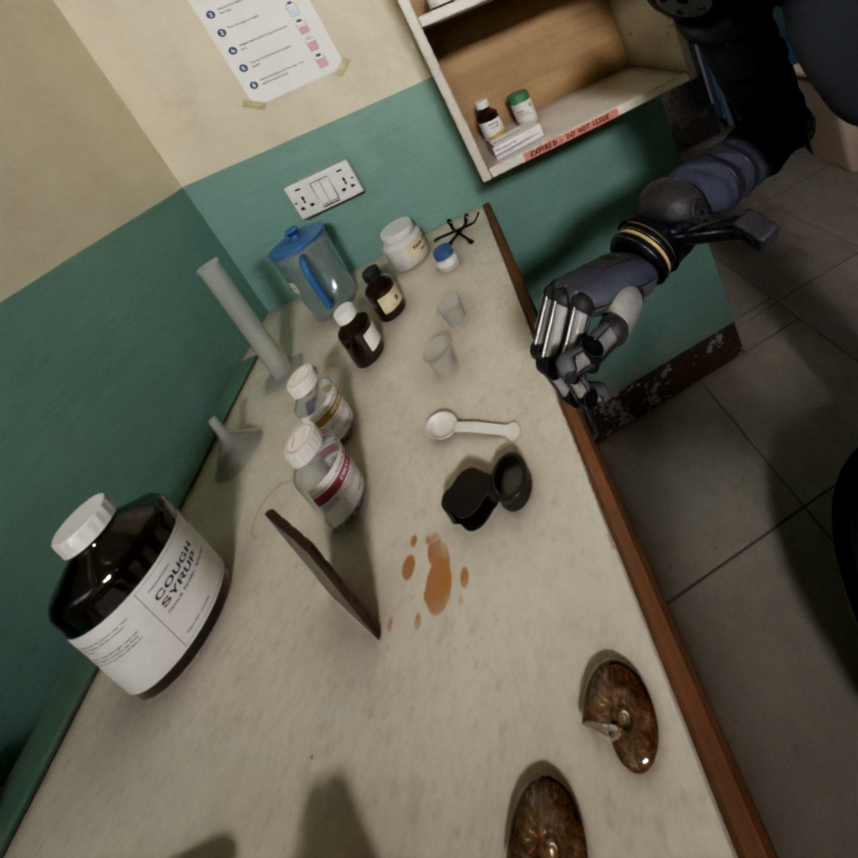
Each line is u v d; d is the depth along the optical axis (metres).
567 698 0.242
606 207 0.996
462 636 0.285
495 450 0.395
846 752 0.594
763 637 0.714
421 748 0.247
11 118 0.535
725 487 0.920
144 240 0.644
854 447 0.896
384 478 0.414
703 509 0.901
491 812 0.218
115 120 0.696
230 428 0.571
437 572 0.324
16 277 0.462
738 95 0.510
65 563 0.395
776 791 0.588
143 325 0.579
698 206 0.382
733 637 0.727
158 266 0.647
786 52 0.466
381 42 0.815
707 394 1.115
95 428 0.468
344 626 0.316
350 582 0.342
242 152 0.791
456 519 0.351
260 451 0.511
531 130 0.720
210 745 0.284
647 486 0.979
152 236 0.662
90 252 0.554
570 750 0.226
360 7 0.796
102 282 0.551
